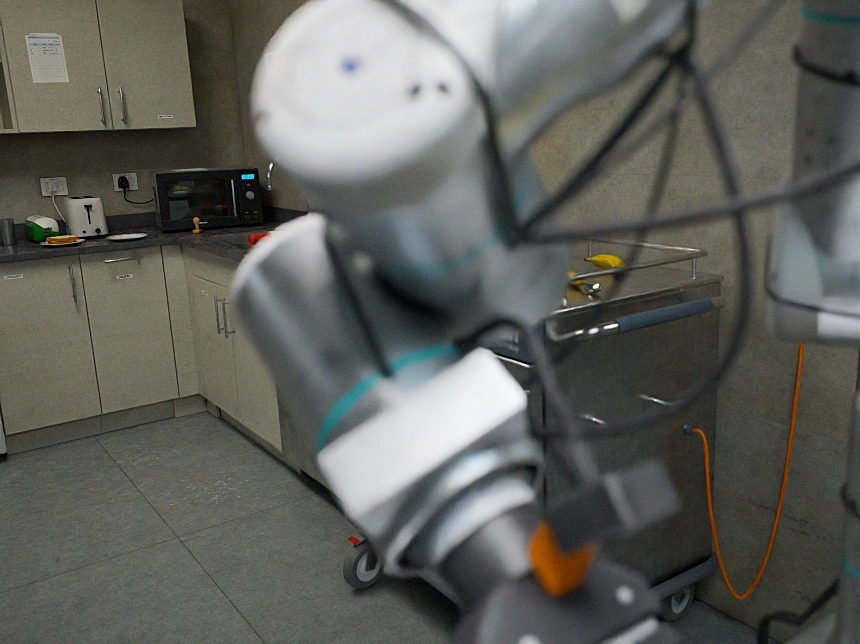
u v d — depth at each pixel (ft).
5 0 11.764
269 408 10.921
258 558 8.864
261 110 1.117
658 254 7.477
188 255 12.701
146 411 13.219
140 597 8.225
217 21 14.504
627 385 6.171
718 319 6.665
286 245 1.509
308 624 7.641
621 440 6.235
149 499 10.438
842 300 1.993
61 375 12.200
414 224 1.153
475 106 1.071
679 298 6.345
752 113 6.469
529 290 1.466
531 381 1.520
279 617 7.772
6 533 9.716
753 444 6.973
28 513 10.210
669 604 7.278
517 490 1.328
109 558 9.018
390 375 1.337
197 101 14.533
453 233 1.203
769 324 2.154
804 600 6.822
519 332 1.309
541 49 1.100
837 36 1.741
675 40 6.949
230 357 11.876
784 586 6.960
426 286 1.354
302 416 1.439
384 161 1.030
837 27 1.733
